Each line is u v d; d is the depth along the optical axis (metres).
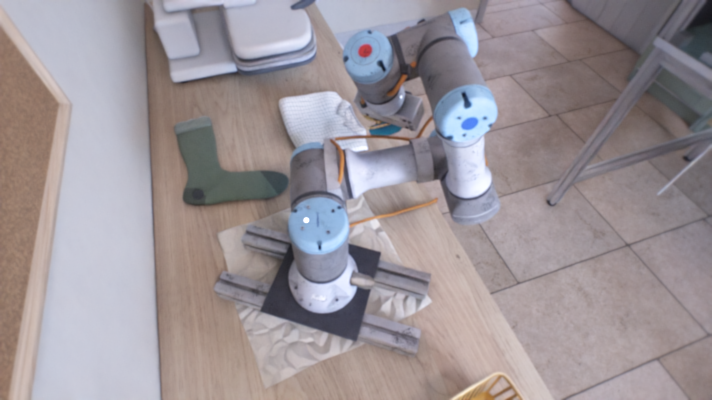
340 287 0.642
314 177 0.608
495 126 2.328
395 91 0.499
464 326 0.708
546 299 1.659
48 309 0.412
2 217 0.362
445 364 0.668
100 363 0.484
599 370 1.485
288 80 1.159
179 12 1.068
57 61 0.594
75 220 0.518
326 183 0.605
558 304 1.646
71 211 0.514
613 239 1.846
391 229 0.837
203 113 1.065
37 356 0.376
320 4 2.536
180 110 1.072
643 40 2.747
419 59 0.457
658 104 2.465
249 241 0.769
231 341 0.689
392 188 0.906
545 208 1.956
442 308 0.729
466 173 0.500
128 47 1.051
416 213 0.863
